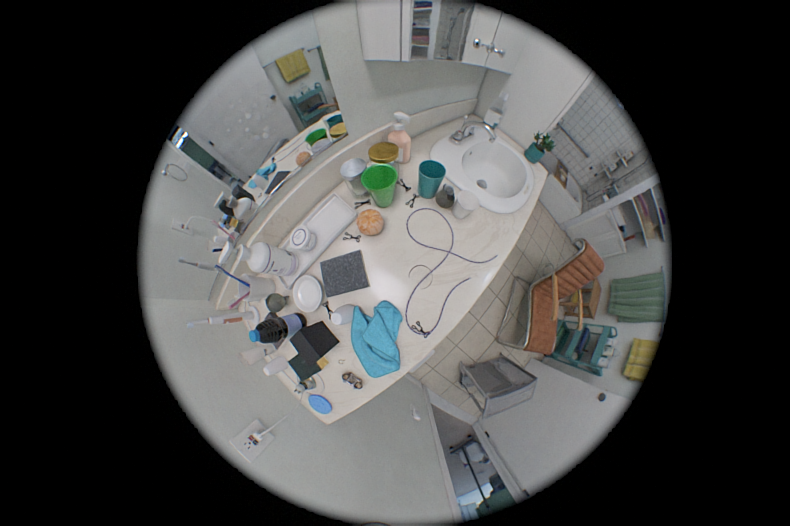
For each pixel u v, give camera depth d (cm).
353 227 37.2
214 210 13.2
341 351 31.2
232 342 21.7
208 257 15.8
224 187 12.9
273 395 21.4
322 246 35.7
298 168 25.6
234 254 23.7
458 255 35.9
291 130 17.1
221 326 21.0
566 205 108.7
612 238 65.3
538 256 126.6
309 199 34.6
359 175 29.5
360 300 33.8
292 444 11.9
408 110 33.2
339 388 28.9
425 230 37.3
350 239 36.5
